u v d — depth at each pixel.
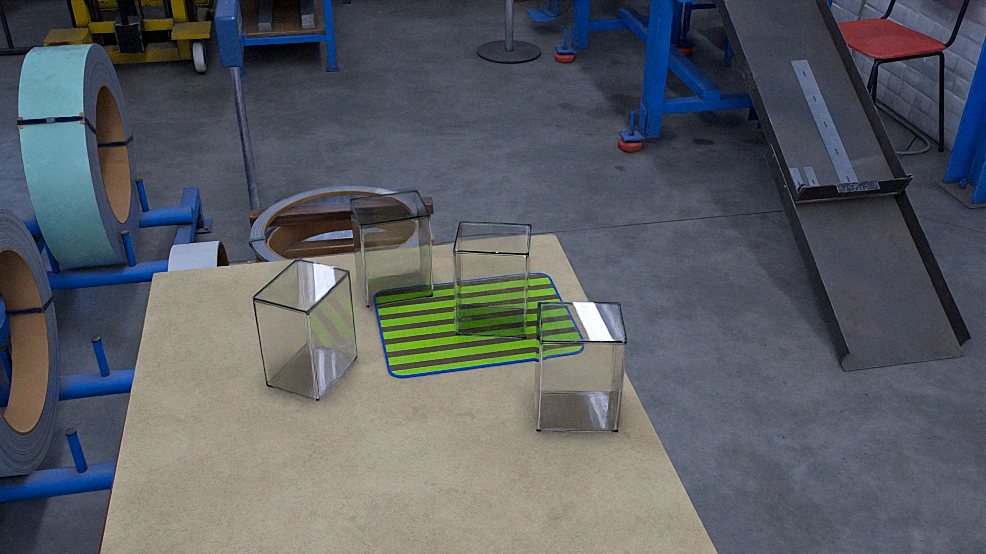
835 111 3.136
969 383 2.669
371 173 3.765
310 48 5.018
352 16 5.494
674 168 3.824
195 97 4.426
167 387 1.521
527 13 5.568
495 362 1.577
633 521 1.287
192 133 4.080
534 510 1.302
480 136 4.076
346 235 3.188
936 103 4.044
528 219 3.456
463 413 1.472
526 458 1.389
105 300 2.989
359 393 1.511
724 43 5.137
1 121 4.173
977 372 2.712
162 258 3.206
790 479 2.344
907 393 2.629
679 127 4.173
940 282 2.847
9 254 2.101
